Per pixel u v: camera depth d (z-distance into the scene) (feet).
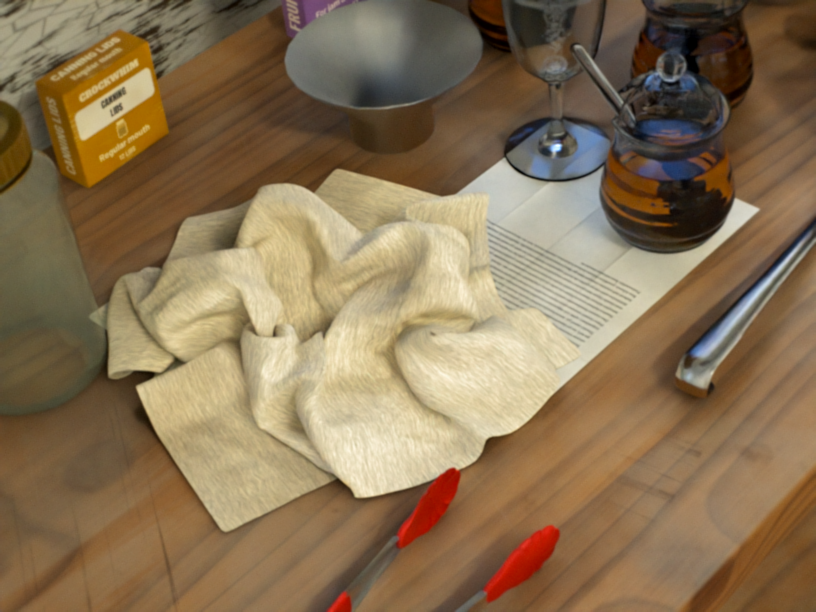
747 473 2.760
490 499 2.764
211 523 2.775
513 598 2.601
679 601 2.570
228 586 2.668
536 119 3.592
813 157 3.405
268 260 3.218
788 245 3.150
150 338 3.083
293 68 3.467
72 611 2.656
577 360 3.001
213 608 2.636
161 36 4.294
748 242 3.216
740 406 2.880
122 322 3.125
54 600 2.677
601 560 2.645
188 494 2.830
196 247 3.339
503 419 2.890
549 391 2.899
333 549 2.709
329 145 3.583
